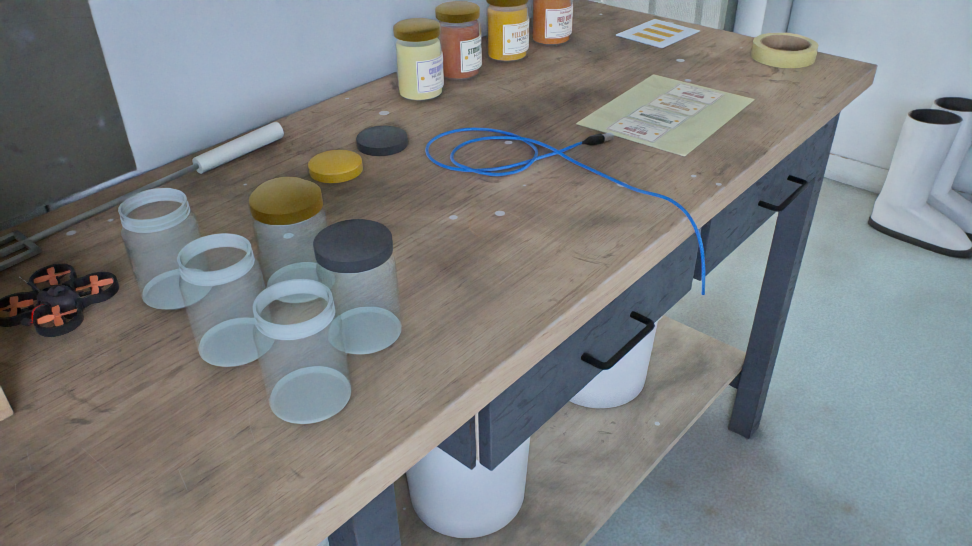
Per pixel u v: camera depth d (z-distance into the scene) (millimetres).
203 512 600
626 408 1586
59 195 981
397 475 664
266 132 1089
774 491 1645
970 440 1746
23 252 882
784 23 2555
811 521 1583
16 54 885
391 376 718
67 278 854
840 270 2276
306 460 640
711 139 1094
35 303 819
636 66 1320
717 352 1717
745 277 2258
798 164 1234
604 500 1404
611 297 854
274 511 600
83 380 722
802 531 1564
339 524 627
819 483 1659
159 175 1041
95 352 754
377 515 720
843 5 2438
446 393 699
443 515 1314
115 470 635
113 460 644
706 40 1415
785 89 1230
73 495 615
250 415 682
